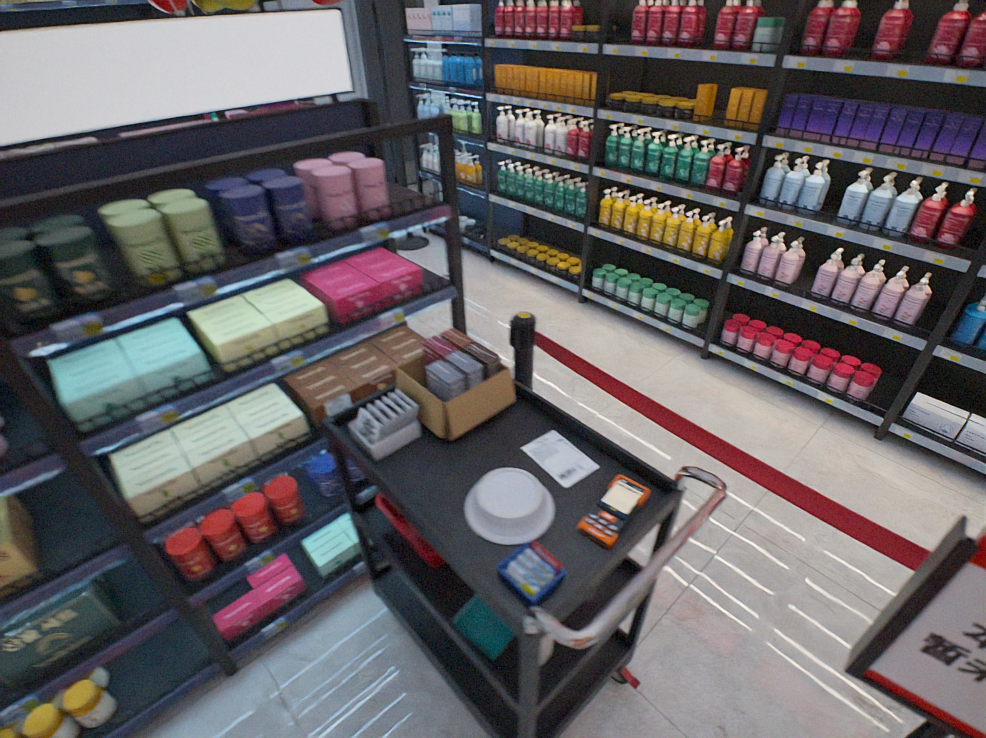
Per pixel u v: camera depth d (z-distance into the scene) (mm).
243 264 1057
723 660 1570
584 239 3153
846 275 2188
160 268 978
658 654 1592
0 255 817
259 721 1460
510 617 833
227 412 1362
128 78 1087
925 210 1889
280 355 1209
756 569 1819
